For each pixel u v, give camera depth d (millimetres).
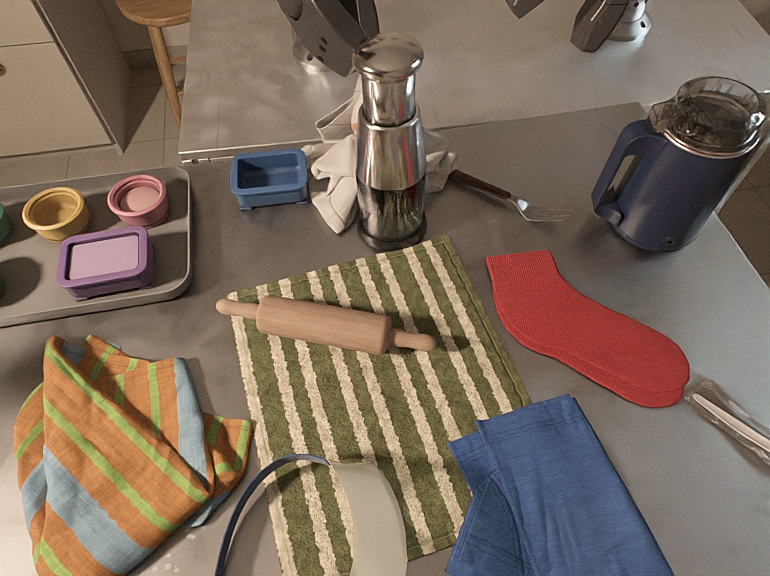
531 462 517
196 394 572
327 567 479
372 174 582
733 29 969
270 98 887
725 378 576
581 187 725
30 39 1629
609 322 606
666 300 628
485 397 562
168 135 2087
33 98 1776
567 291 629
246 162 719
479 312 617
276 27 994
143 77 2279
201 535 498
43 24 1602
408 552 484
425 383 571
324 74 919
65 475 504
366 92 524
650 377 570
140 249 626
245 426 543
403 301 626
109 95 1995
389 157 561
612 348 589
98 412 541
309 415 553
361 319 565
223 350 599
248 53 952
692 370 581
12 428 555
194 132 844
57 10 1683
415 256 661
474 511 499
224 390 574
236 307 591
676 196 587
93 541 477
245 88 901
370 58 494
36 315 604
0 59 1661
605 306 625
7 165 2005
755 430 545
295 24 603
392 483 516
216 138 836
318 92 894
